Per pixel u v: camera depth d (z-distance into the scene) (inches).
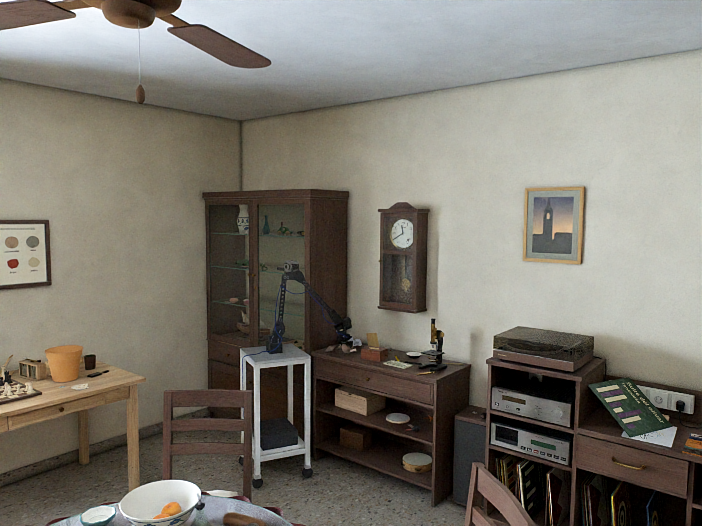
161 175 168.72
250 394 99.13
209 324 182.13
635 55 110.35
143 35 100.53
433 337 135.17
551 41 102.00
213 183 184.03
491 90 133.08
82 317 152.35
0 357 136.93
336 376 147.15
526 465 119.07
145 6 41.00
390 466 141.13
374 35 99.45
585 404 110.31
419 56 112.29
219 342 178.66
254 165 188.54
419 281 145.16
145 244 165.93
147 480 142.31
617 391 111.29
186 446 99.13
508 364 114.98
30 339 142.15
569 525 117.59
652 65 111.20
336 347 157.16
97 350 156.27
